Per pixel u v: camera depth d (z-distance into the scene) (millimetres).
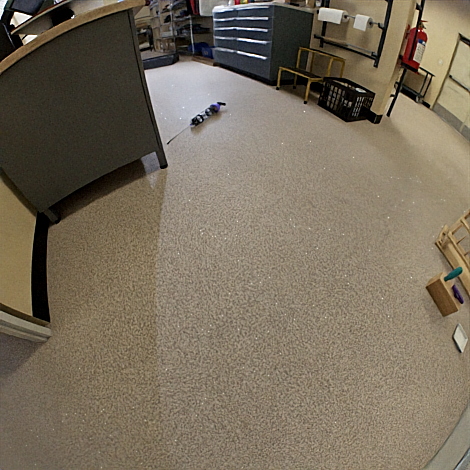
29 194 573
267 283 647
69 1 181
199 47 2582
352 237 737
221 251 709
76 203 850
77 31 269
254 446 371
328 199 841
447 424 247
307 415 418
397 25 571
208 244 723
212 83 1716
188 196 845
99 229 761
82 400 400
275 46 1290
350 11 771
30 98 333
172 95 1556
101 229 761
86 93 470
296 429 395
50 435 272
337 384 463
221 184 881
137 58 477
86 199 860
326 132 1168
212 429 403
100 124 596
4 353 402
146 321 575
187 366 508
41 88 339
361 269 664
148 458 323
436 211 833
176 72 2143
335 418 401
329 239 733
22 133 395
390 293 607
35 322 475
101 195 869
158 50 4242
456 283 593
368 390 435
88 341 519
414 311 558
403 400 385
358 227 763
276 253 704
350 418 392
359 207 821
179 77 1952
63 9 213
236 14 1278
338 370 487
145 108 655
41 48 229
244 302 615
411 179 967
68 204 849
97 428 353
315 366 501
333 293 622
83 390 421
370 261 680
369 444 320
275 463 332
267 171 928
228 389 474
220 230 754
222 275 662
